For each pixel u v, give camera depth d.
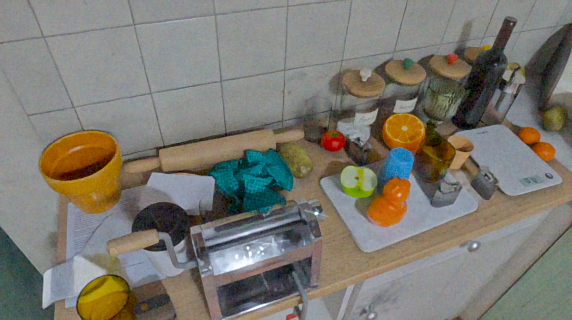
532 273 1.116
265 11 0.741
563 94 1.030
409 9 0.869
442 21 0.933
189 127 0.864
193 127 0.868
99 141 0.751
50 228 0.925
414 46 0.955
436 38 0.965
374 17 0.848
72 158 0.745
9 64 0.629
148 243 0.466
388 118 0.906
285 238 0.568
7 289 0.931
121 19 0.650
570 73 1.015
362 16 0.834
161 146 0.870
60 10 0.604
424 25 0.920
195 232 0.559
